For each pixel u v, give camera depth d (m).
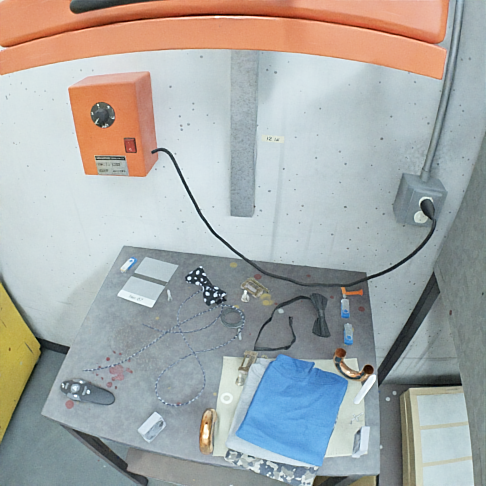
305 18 0.232
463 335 0.636
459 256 0.709
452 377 1.261
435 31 0.208
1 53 0.264
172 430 0.591
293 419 0.580
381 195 0.772
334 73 0.609
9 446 1.186
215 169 0.801
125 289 0.854
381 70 0.583
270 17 0.233
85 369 0.679
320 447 0.529
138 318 0.790
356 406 0.624
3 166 0.877
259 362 0.698
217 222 0.903
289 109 0.678
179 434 0.585
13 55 0.266
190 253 0.959
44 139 0.800
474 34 0.473
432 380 1.288
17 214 1.002
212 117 0.716
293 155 0.747
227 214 0.882
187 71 0.652
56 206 0.952
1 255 1.169
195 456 0.553
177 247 0.983
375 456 0.538
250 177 0.756
